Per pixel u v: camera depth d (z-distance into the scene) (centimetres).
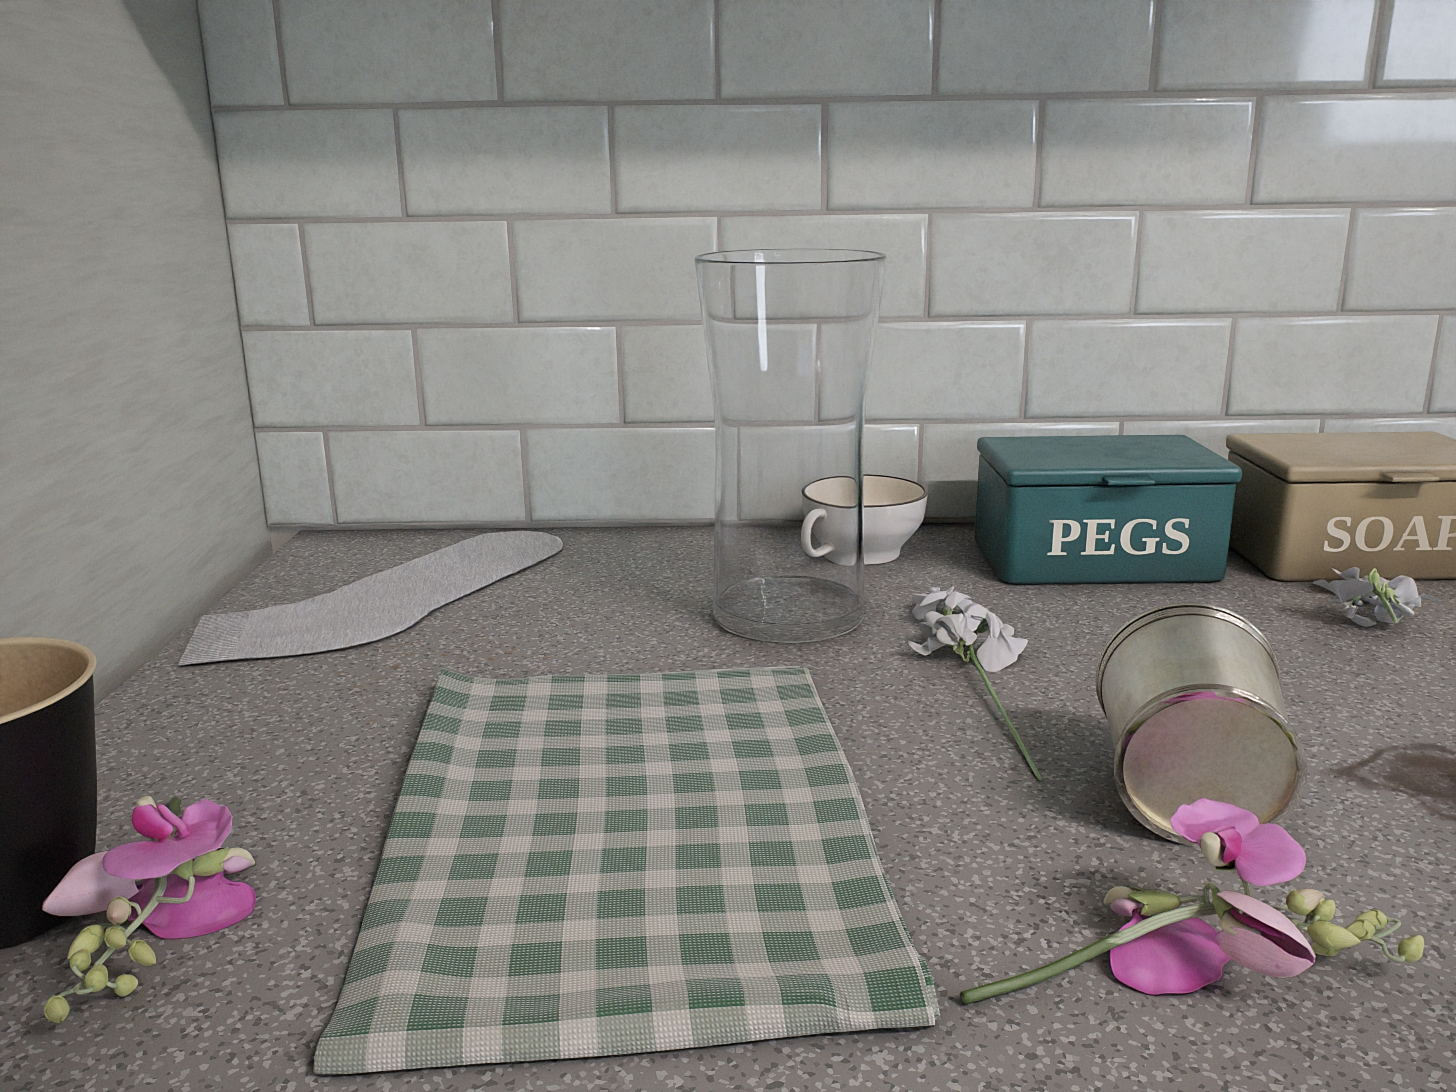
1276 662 53.2
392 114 83.7
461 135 84.0
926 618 68.8
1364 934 40.0
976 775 54.7
